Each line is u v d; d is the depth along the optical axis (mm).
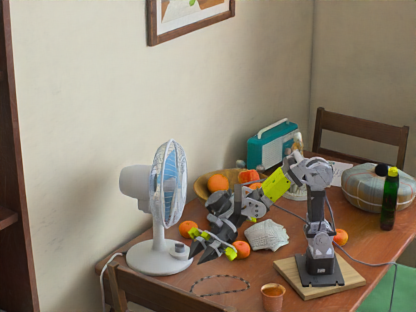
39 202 2150
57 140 2158
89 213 2355
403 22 3160
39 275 2216
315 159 2185
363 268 2366
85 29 2151
